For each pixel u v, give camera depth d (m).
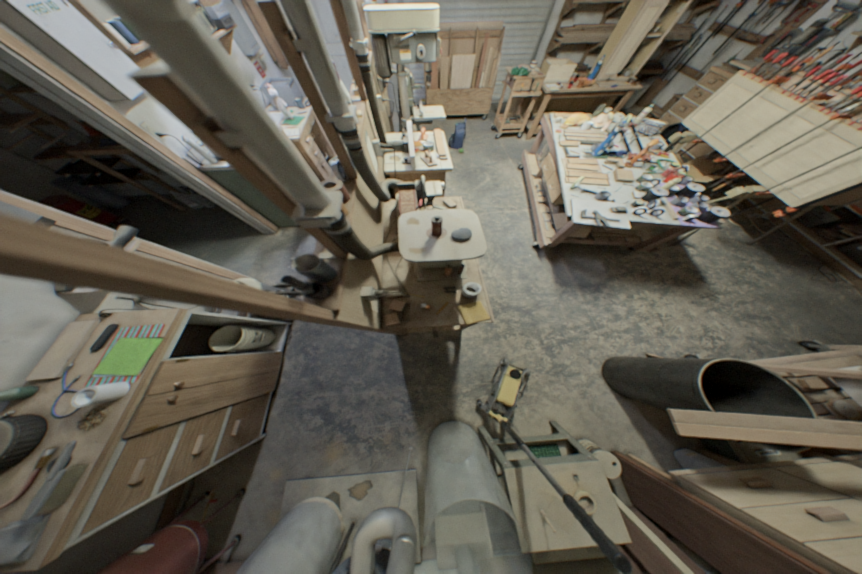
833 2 2.168
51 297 0.924
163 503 1.210
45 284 0.912
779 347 1.712
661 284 2.016
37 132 1.895
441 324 0.990
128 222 2.497
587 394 1.552
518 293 1.979
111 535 1.015
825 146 1.446
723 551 0.865
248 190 1.849
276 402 1.540
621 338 1.758
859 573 0.622
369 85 1.086
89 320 0.973
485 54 3.017
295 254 2.234
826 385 1.226
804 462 1.119
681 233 1.701
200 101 0.212
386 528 0.793
